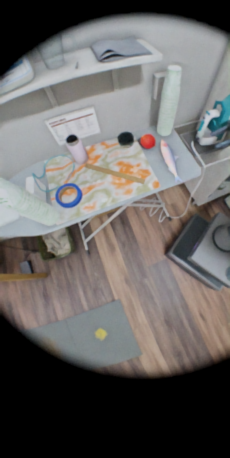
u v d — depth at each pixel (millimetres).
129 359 1118
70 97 626
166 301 1317
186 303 1311
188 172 766
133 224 1584
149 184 736
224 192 1619
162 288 1360
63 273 1384
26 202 469
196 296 1335
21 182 728
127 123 880
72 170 757
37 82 393
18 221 652
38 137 724
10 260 1401
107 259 1447
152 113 885
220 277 831
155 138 847
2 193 385
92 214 676
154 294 1339
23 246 1463
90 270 1404
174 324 1242
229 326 1227
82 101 665
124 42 481
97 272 1400
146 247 1499
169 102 670
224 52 675
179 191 1743
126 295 1331
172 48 595
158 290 1353
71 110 680
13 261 1400
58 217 658
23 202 457
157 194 1692
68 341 1151
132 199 707
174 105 690
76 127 764
